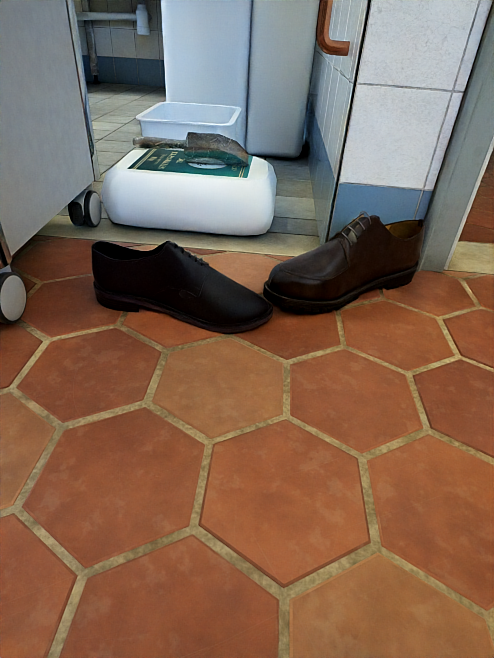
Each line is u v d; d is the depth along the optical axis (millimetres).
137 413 470
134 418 464
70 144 711
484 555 361
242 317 591
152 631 303
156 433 449
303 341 593
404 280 728
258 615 315
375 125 653
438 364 570
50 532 357
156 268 585
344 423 475
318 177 994
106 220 898
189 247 817
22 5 540
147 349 560
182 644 298
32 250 770
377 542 367
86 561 340
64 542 351
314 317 643
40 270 713
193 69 1225
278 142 1338
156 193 803
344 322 637
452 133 650
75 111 721
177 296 600
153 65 2593
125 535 359
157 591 325
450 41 580
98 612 311
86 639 297
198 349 566
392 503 397
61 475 402
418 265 775
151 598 321
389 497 402
